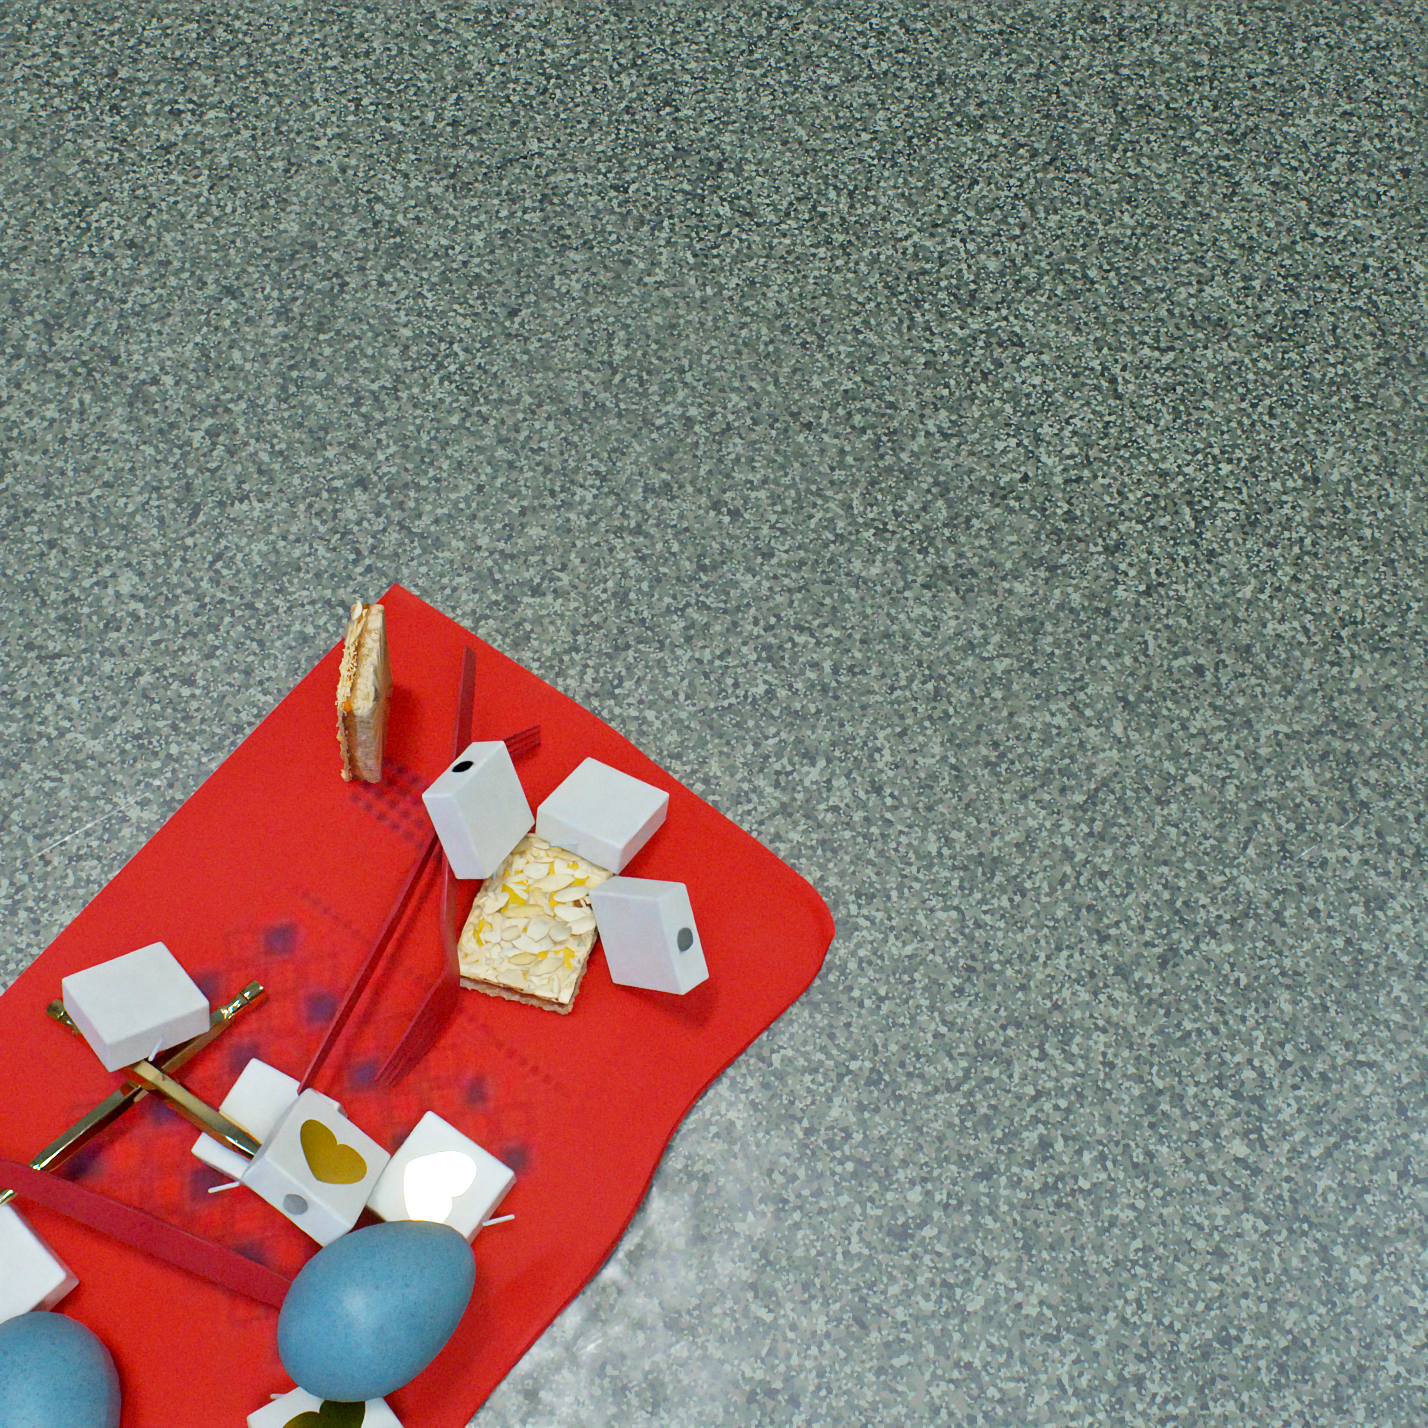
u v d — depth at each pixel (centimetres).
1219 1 104.3
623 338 90.2
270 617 81.4
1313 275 94.4
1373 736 81.1
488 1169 66.3
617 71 99.2
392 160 95.2
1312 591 84.8
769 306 91.6
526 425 87.3
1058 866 77.3
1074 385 90.1
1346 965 75.7
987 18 102.7
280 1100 67.7
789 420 88.2
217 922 73.1
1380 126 100.0
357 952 73.0
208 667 80.0
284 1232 66.8
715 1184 70.1
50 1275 64.4
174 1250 63.9
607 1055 70.6
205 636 80.8
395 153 95.5
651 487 85.9
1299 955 75.8
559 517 84.8
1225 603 84.2
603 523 84.7
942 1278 68.7
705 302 91.6
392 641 80.7
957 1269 68.9
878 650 82.1
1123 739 80.5
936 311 92.0
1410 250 95.6
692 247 93.3
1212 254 94.8
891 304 92.1
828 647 82.0
